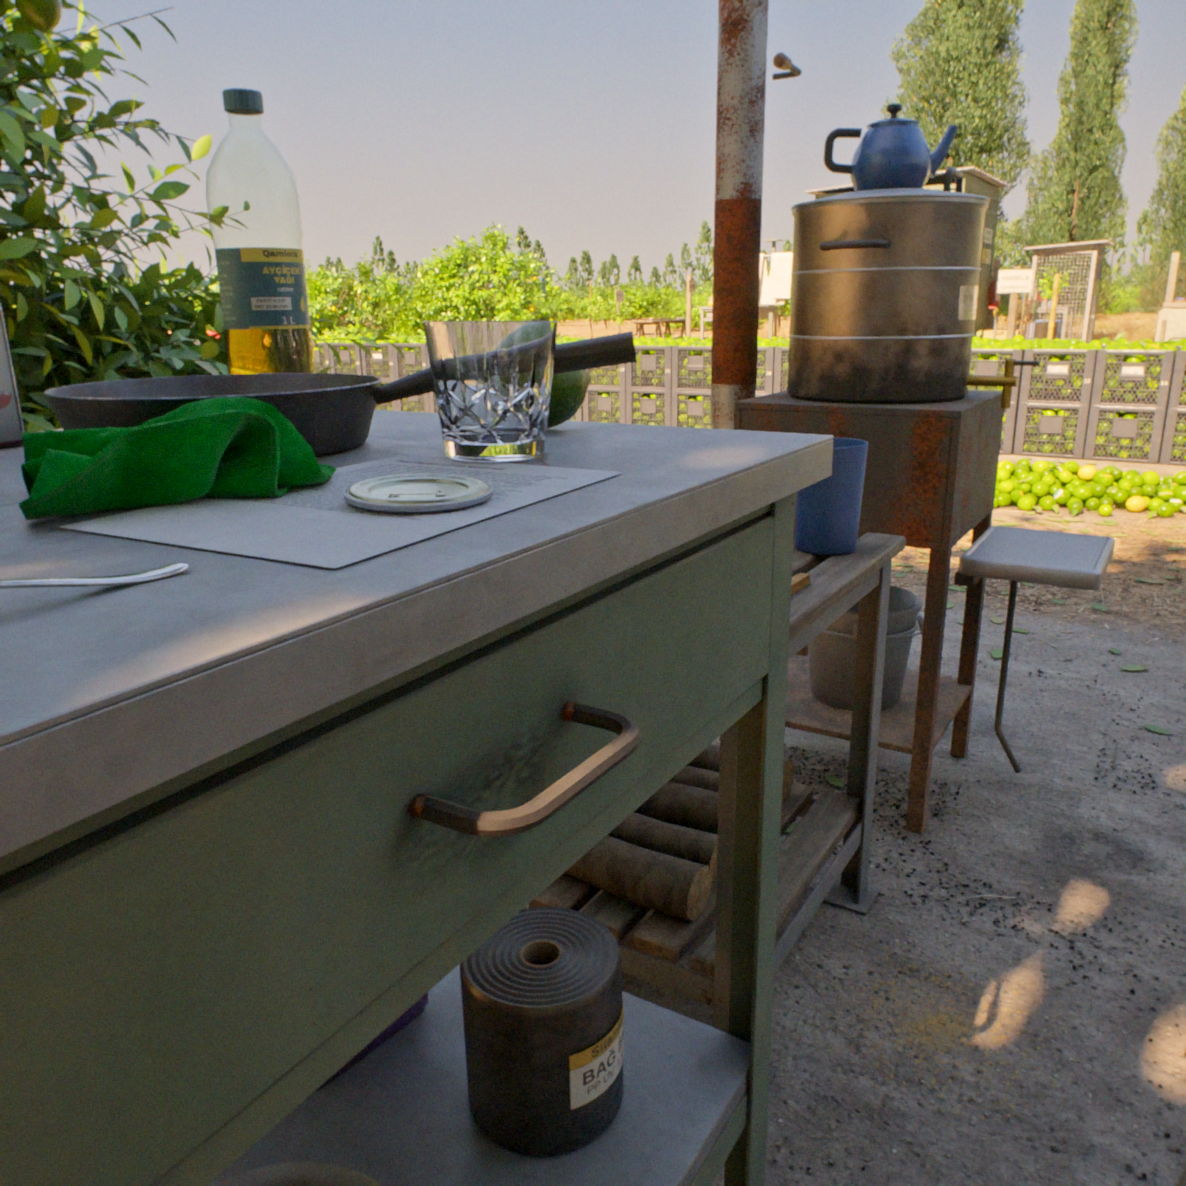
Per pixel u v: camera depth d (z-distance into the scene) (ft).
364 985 1.245
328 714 1.142
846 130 4.983
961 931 4.467
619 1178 2.398
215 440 1.551
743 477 1.896
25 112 6.231
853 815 4.506
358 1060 2.782
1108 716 6.738
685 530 1.708
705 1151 2.522
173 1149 1.020
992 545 5.189
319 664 1.010
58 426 8.067
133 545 1.335
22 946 0.848
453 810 1.244
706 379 20.992
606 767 1.379
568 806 1.627
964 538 11.778
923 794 5.212
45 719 0.769
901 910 4.628
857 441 4.008
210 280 10.355
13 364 8.163
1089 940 4.387
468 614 1.213
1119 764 6.040
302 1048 1.164
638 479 1.780
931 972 4.202
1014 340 20.052
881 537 4.254
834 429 4.957
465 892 1.408
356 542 1.315
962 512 4.967
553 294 76.230
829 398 5.048
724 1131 2.618
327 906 1.167
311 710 1.010
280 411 1.969
